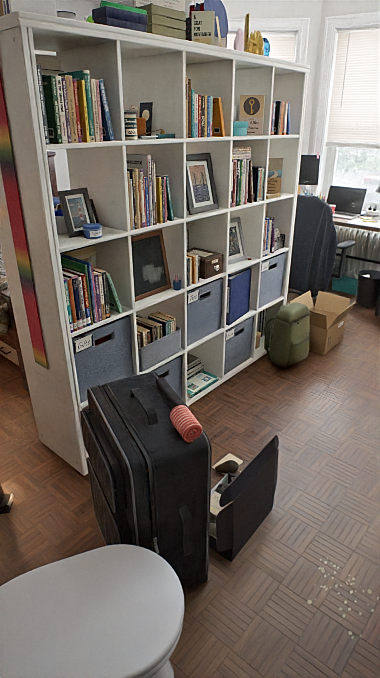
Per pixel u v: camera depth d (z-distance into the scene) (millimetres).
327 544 1705
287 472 2065
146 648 970
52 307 1673
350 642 1368
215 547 1667
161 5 1893
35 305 1744
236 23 3953
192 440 1238
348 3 3681
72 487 1979
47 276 1618
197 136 1950
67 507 1874
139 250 2016
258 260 2652
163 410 1374
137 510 1229
